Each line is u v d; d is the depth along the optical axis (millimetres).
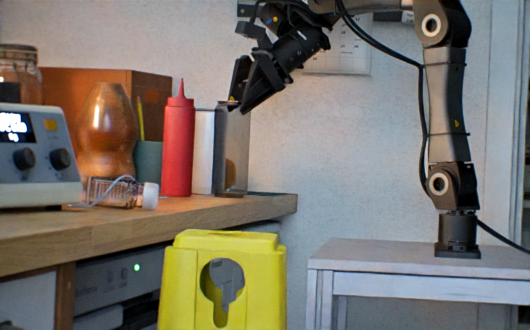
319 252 2157
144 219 1763
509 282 2022
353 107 2695
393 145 2680
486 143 2633
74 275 1559
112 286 1764
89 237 1567
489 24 2644
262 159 2730
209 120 2454
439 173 2232
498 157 2628
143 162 2446
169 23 2767
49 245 1450
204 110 2461
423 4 2258
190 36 2758
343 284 2041
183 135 2348
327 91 2705
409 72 2674
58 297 1522
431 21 2259
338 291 2041
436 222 2663
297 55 2422
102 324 1735
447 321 2659
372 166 2687
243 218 2283
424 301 2668
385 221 2683
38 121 1791
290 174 2719
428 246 2384
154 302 2099
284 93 2721
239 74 2450
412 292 2033
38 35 2820
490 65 2631
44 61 2818
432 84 2257
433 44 2246
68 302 1544
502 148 2627
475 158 2649
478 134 2648
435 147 2251
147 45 2775
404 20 2660
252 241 1197
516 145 2634
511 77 2624
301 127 2715
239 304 1191
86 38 2800
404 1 2293
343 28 2674
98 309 1745
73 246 1519
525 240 4333
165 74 2768
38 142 1775
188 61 2759
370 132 2688
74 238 1521
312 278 2042
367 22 2665
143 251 1892
